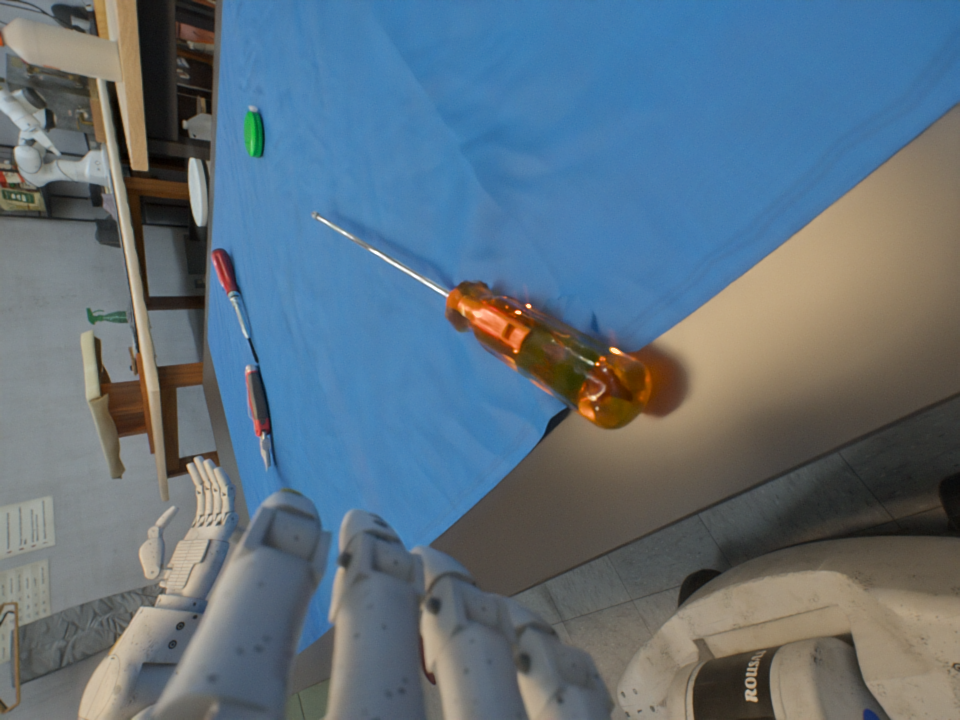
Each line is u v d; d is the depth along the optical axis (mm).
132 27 832
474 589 95
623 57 162
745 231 138
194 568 539
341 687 61
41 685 2044
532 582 239
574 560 213
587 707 79
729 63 136
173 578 547
